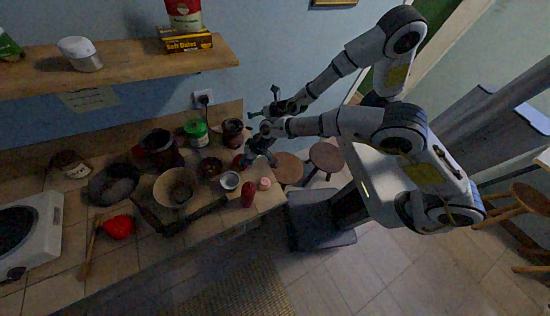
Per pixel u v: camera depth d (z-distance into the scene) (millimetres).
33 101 561
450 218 398
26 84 388
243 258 1264
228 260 1246
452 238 1538
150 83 678
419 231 488
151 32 560
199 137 835
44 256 554
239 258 1261
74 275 573
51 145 684
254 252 1294
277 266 1261
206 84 788
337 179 1739
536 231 1496
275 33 748
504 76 1403
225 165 870
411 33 383
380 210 542
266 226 1407
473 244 1530
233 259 1253
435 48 1614
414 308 1218
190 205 742
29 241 554
